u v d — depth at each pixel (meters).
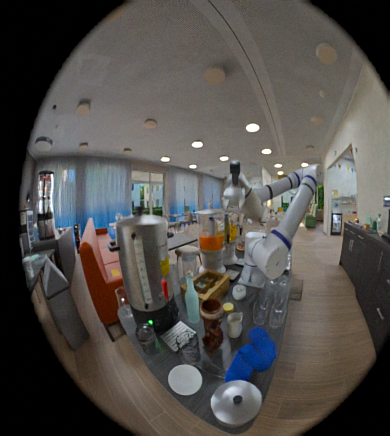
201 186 10.304
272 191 0.770
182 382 0.221
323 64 0.741
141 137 3.536
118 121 2.281
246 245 0.851
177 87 1.887
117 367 0.448
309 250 3.197
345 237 1.777
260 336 0.412
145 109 2.279
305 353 0.657
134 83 1.398
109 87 1.144
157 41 0.765
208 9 0.424
